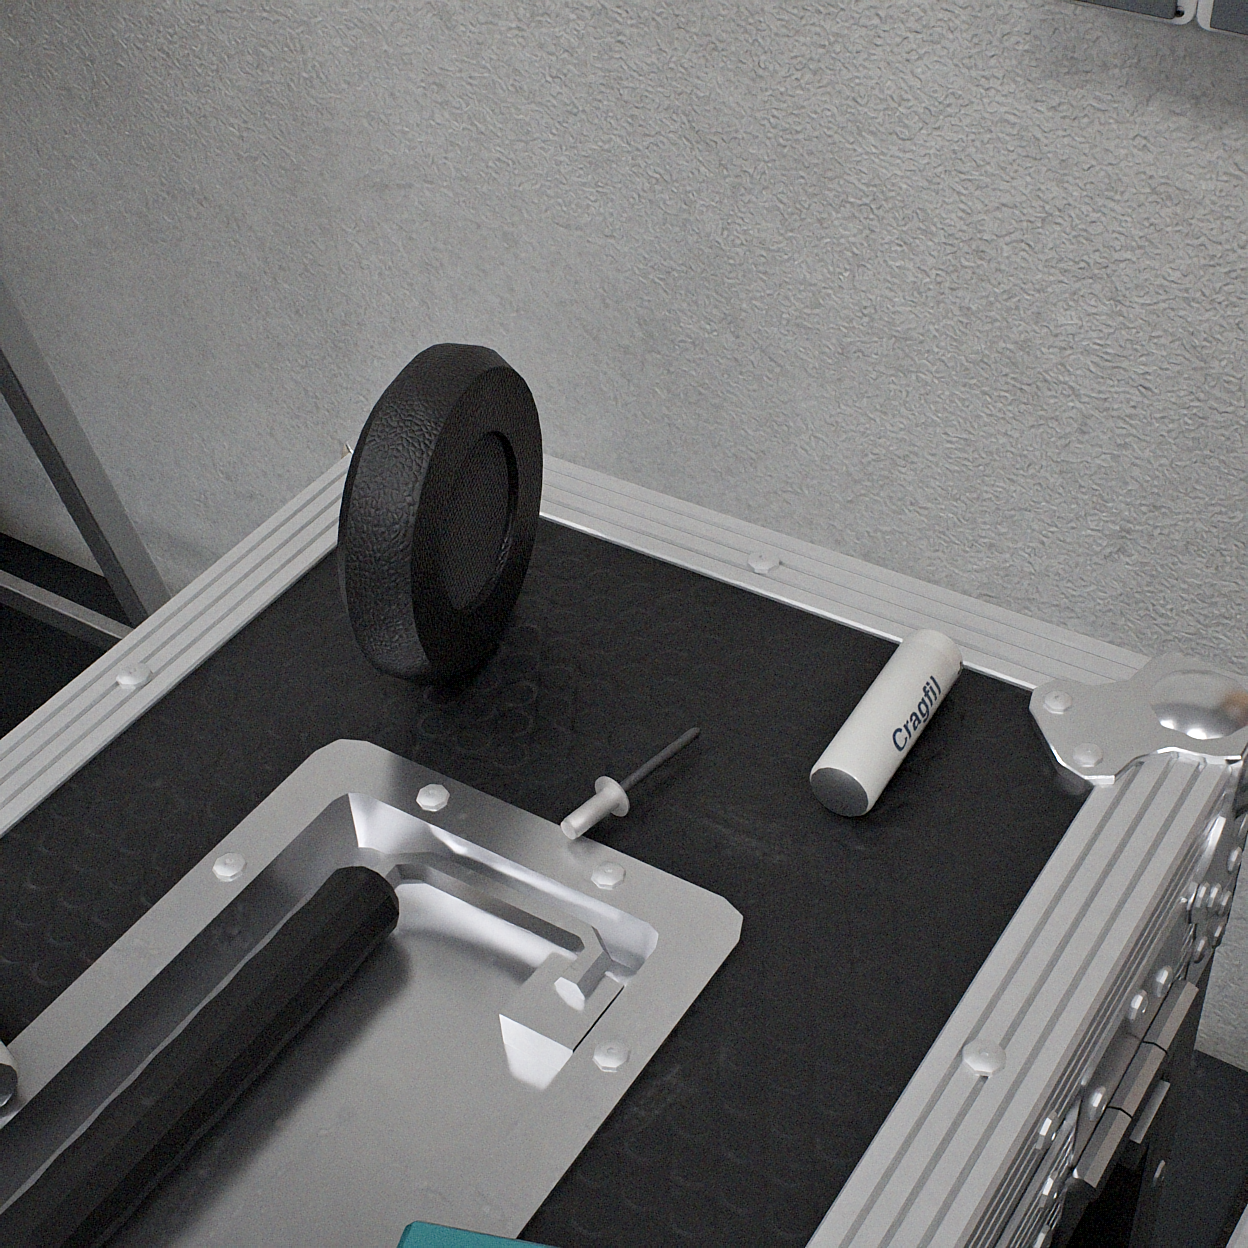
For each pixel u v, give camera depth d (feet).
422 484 1.271
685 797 1.331
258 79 4.230
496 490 1.412
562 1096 1.145
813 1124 1.125
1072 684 1.377
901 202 3.509
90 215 4.849
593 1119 1.132
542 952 1.289
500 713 1.406
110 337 5.116
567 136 3.847
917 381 3.733
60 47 4.528
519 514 1.442
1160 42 3.065
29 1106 1.167
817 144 3.534
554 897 1.284
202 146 4.462
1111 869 1.256
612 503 1.581
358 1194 1.157
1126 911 1.225
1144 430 3.516
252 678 1.451
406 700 1.422
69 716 1.424
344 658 1.462
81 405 5.386
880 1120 1.124
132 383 5.187
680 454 4.207
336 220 4.363
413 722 1.404
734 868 1.279
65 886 1.302
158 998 1.240
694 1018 1.188
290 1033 1.218
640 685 1.420
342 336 4.593
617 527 1.556
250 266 4.625
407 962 1.290
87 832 1.339
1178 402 3.441
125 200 4.736
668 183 3.778
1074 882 1.246
